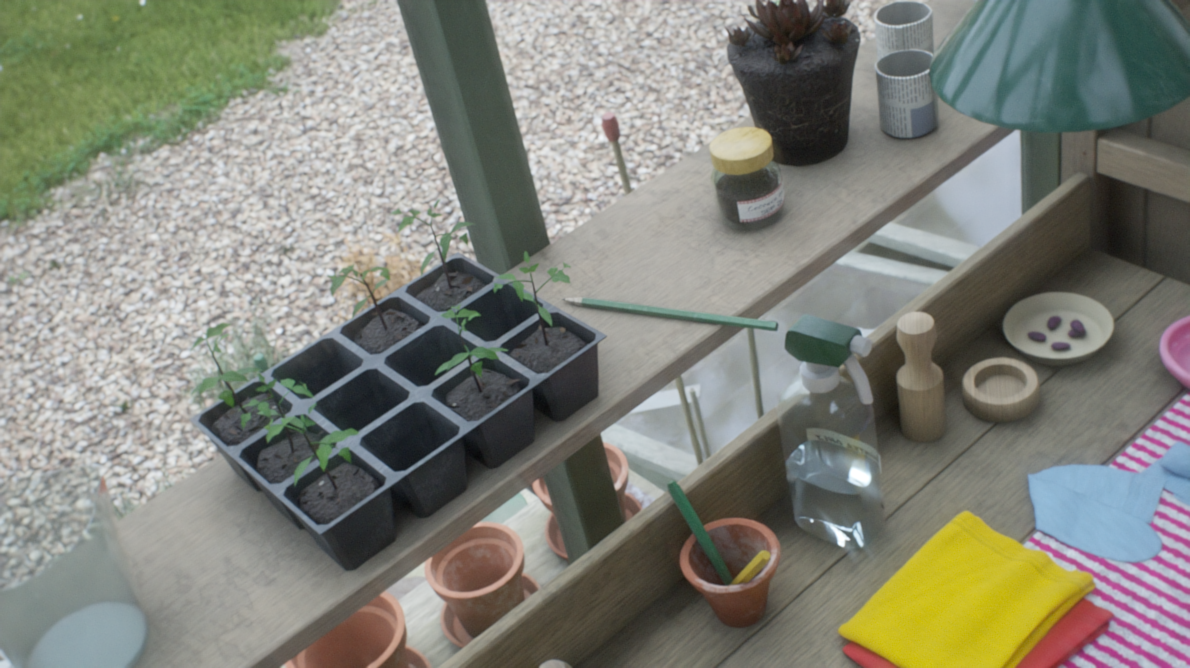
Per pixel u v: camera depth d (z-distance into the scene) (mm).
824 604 1308
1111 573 1271
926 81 1136
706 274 1073
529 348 971
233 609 889
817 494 1322
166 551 942
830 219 1100
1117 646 1210
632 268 1097
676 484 1284
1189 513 1308
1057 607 1224
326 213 3770
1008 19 881
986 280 1518
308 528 895
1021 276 1564
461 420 913
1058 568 1274
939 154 1142
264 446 941
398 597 1815
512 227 1114
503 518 1930
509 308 1033
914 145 1159
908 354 1390
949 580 1273
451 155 1093
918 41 1207
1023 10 874
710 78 3936
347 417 975
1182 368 1412
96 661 876
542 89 4072
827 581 1328
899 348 1457
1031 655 1204
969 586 1263
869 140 1177
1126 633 1219
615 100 3963
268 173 3975
